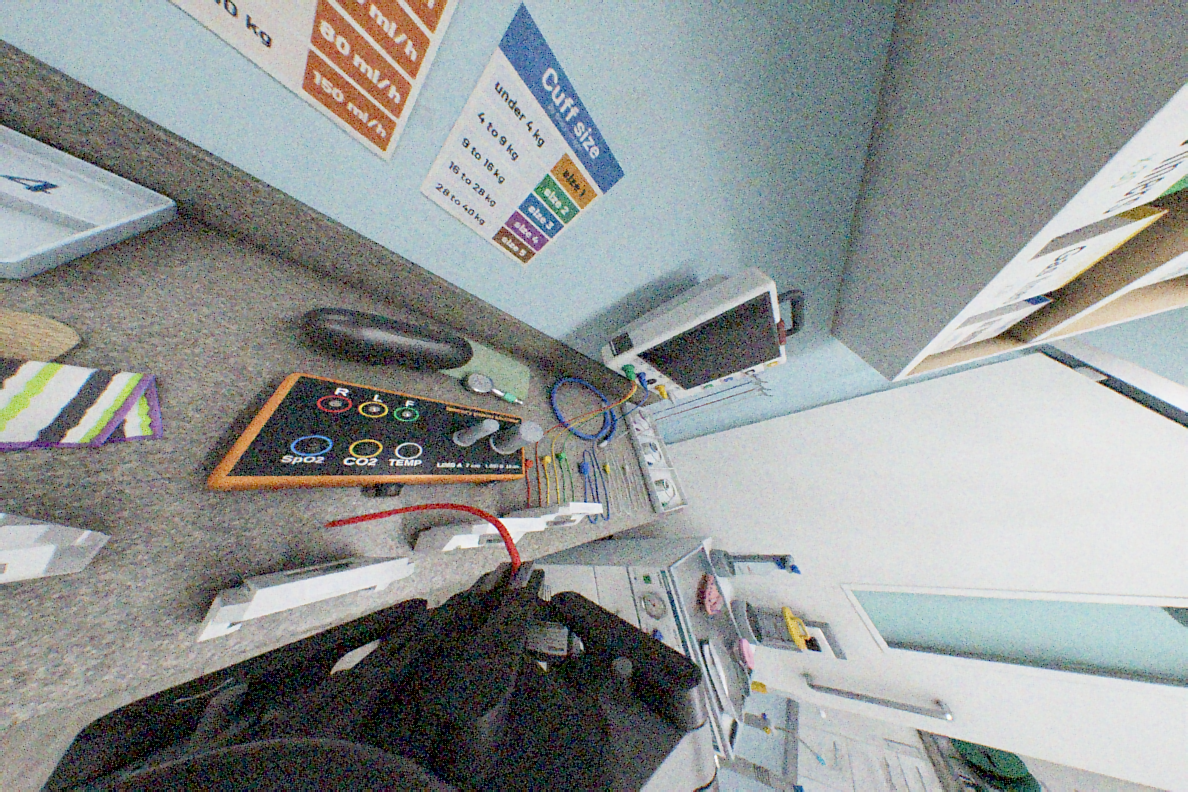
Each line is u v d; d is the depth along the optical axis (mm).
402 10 185
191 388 211
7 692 121
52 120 201
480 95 227
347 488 248
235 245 289
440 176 276
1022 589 640
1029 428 722
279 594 123
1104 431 653
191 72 198
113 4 170
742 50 224
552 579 880
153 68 194
